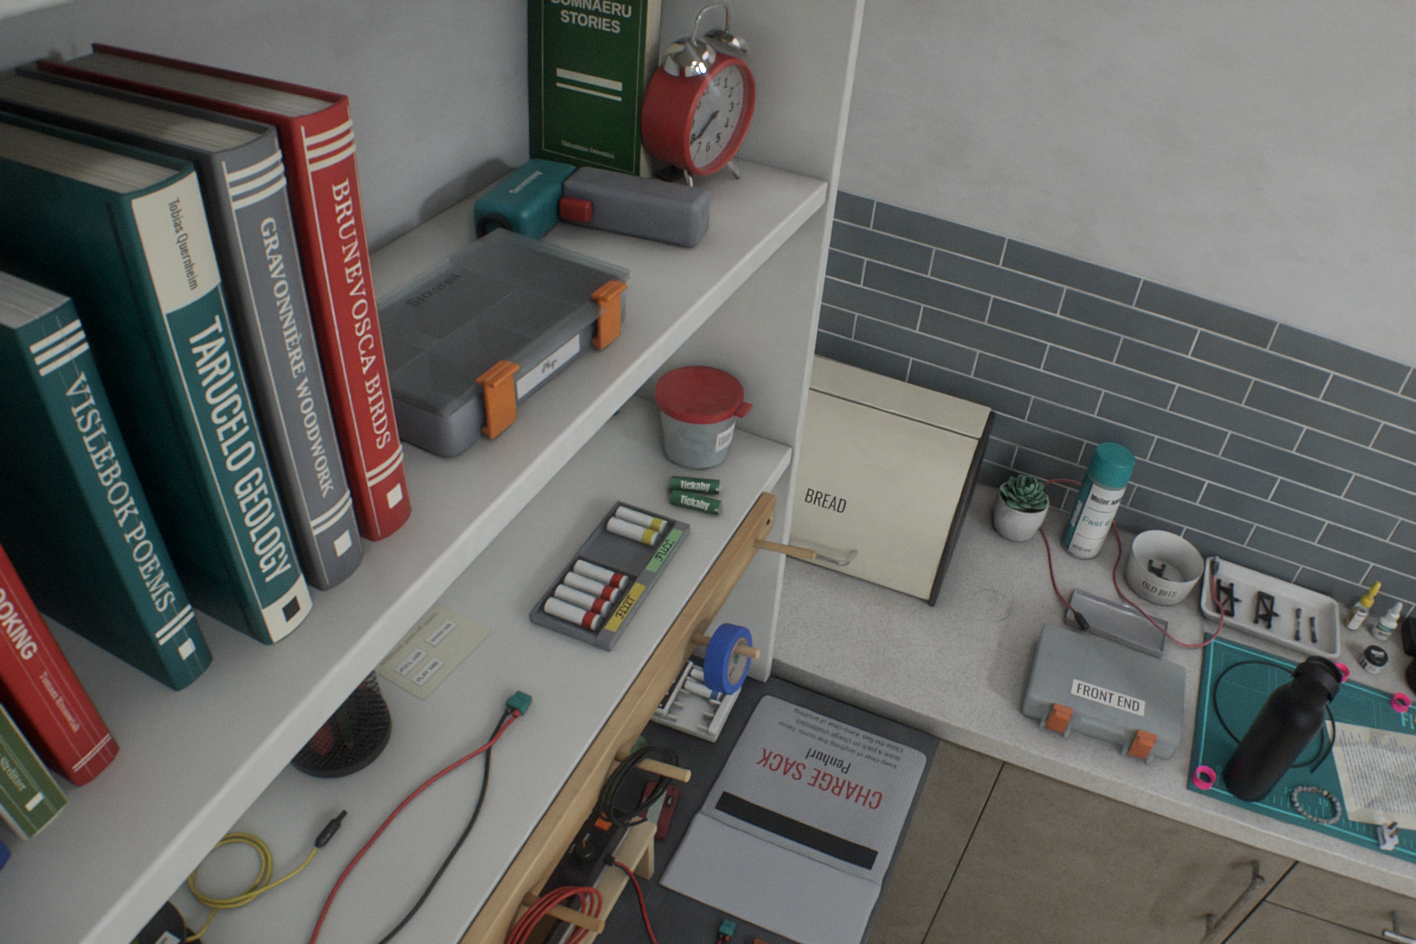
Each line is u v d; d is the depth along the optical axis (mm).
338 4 548
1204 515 1535
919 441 1422
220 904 575
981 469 1632
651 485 963
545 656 785
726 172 838
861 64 1310
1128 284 1362
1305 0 1074
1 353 270
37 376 271
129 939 309
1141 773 1235
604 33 719
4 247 303
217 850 608
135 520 325
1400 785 1262
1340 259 1238
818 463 1409
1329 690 1061
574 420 546
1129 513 1582
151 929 519
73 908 296
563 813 679
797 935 1028
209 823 338
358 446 418
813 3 765
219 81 352
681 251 715
